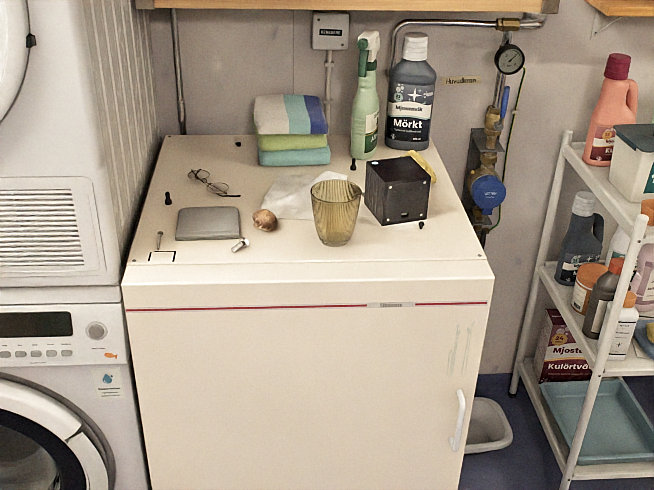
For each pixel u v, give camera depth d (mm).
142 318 1174
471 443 2052
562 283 1902
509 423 2127
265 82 1686
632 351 1688
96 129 1055
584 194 1796
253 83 1685
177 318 1179
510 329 2135
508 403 2197
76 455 1316
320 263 1203
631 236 1446
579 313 1797
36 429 1281
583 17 1662
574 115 1789
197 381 1253
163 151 1554
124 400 1303
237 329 1200
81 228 1120
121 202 1221
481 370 2212
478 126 1785
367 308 1197
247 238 1264
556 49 1697
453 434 1369
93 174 1076
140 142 1401
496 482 1943
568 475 1791
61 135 1040
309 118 1477
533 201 1910
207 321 1187
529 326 2075
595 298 1668
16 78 973
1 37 955
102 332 1216
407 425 1347
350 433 1347
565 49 1698
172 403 1275
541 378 2070
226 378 1254
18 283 1166
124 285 1138
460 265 1210
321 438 1348
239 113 1721
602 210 1941
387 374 1277
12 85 978
